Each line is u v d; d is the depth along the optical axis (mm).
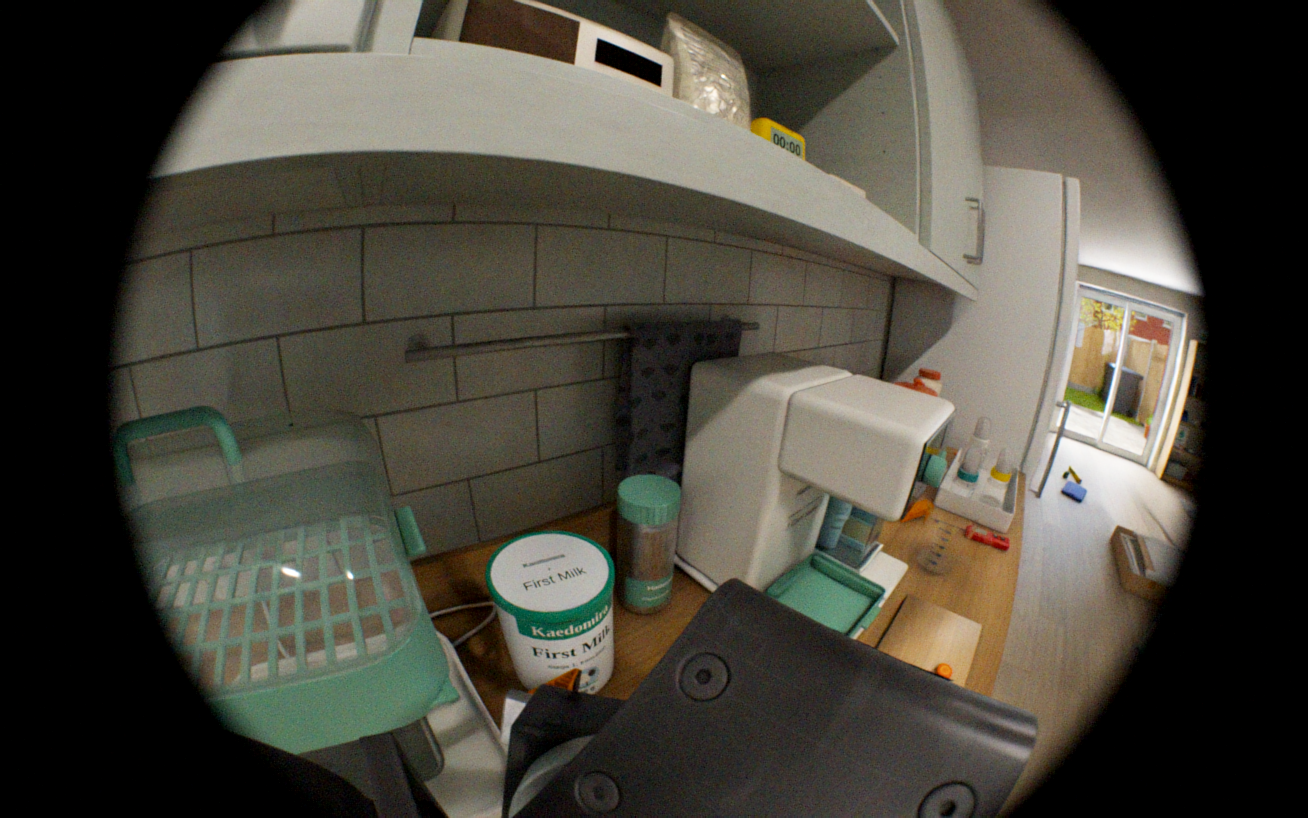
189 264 181
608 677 377
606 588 335
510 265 421
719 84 340
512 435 477
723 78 343
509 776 84
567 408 521
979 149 764
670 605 512
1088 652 820
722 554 499
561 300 475
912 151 406
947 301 1064
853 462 342
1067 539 1653
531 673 329
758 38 436
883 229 311
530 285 444
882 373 1318
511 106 105
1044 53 544
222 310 219
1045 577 1397
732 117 364
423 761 193
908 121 395
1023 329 869
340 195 234
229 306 224
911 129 396
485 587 480
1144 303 2260
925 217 434
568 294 479
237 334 237
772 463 421
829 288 893
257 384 261
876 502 325
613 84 141
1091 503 1988
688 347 530
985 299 957
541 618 294
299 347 288
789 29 396
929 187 417
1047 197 710
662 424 539
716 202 189
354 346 329
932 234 438
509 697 139
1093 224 1670
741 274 674
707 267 618
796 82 508
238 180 126
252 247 228
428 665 129
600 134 128
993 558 542
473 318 410
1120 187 991
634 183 156
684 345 526
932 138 397
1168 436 2049
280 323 268
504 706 137
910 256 379
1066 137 921
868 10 303
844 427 346
